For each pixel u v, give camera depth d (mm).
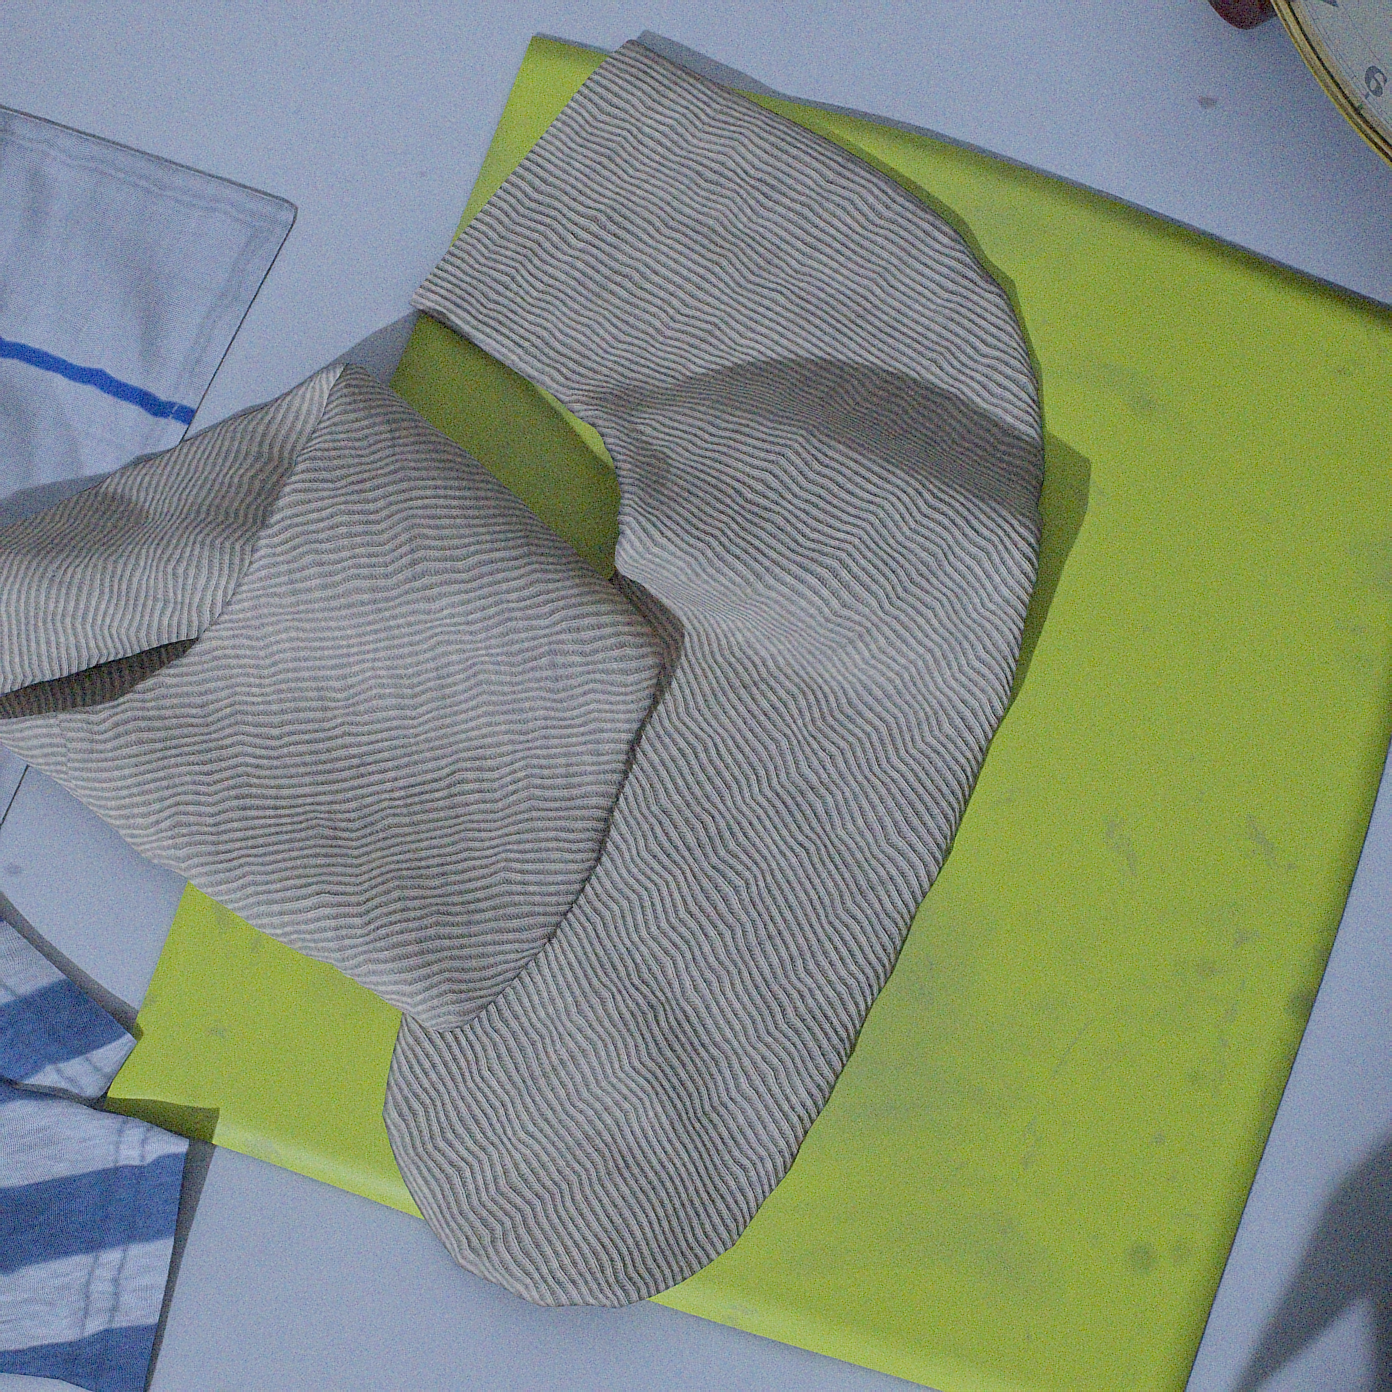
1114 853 428
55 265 454
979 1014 420
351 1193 411
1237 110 469
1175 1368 405
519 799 421
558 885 416
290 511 411
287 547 411
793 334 448
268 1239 409
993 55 471
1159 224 460
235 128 463
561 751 422
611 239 453
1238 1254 412
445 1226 405
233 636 416
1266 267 459
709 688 430
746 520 415
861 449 425
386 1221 410
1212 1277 409
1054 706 434
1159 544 442
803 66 469
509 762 422
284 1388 402
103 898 423
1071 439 445
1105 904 426
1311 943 425
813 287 451
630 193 455
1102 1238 411
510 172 460
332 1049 416
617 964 415
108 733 412
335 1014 418
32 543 422
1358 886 429
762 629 427
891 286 451
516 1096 410
